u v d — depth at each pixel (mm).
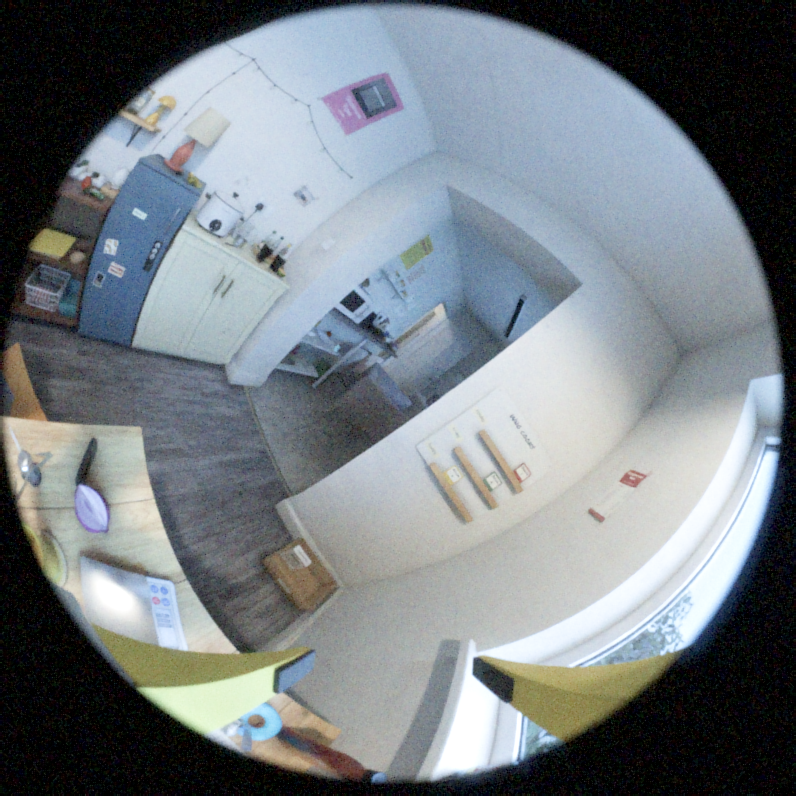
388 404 2046
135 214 256
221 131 268
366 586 870
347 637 469
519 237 850
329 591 842
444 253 2228
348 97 434
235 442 1175
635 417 557
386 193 1080
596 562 267
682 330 380
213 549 641
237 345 1321
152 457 624
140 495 189
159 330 779
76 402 277
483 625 320
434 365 3926
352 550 949
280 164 698
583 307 677
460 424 827
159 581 121
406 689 181
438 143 906
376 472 942
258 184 738
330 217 1221
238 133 380
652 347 524
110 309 428
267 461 1316
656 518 198
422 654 298
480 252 1907
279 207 956
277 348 1479
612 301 617
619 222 423
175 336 897
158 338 805
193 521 647
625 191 271
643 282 505
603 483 494
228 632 372
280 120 434
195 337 1014
